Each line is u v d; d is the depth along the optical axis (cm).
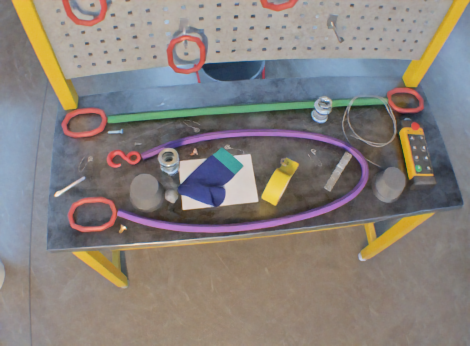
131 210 92.4
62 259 157.0
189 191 93.7
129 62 92.0
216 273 158.3
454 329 149.3
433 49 95.6
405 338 148.1
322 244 165.0
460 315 152.0
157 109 104.3
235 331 148.8
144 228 90.7
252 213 93.4
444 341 147.1
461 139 191.4
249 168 98.1
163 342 145.5
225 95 107.0
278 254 162.6
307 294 155.9
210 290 155.3
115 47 86.4
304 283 157.8
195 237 90.4
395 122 105.8
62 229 89.5
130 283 154.8
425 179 94.3
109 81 196.0
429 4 81.2
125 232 90.1
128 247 90.3
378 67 208.2
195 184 94.1
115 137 100.3
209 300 153.6
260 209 93.9
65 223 90.1
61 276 153.9
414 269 161.1
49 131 182.6
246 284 156.9
